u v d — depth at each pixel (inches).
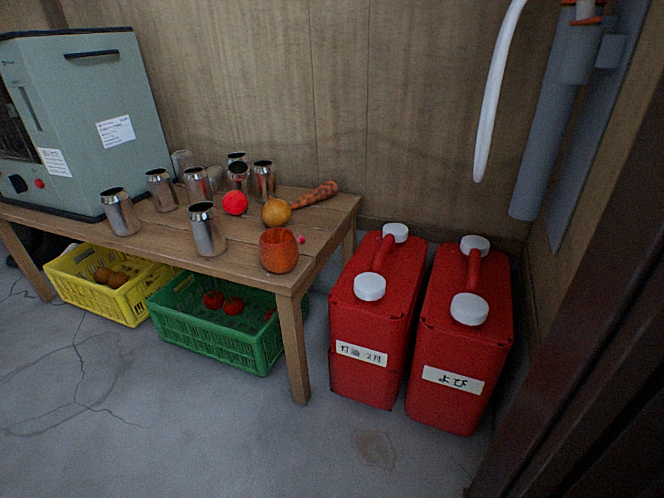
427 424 33.10
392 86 31.94
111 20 39.86
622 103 17.21
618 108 17.62
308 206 36.93
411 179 36.16
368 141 35.77
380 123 34.26
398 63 30.67
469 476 29.15
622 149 16.38
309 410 35.19
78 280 44.37
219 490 28.95
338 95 34.38
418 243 36.67
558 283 22.41
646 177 10.30
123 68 35.21
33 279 48.56
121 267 58.35
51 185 35.60
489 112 20.73
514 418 19.55
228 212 34.70
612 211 12.31
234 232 32.70
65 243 62.37
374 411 34.82
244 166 37.12
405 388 36.94
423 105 31.77
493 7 25.82
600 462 13.34
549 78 21.56
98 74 32.91
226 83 38.55
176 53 38.93
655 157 9.95
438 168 34.40
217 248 28.65
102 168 35.30
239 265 27.99
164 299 42.77
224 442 32.57
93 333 45.44
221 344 38.59
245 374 39.24
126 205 31.50
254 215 35.60
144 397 36.97
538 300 26.29
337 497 28.26
